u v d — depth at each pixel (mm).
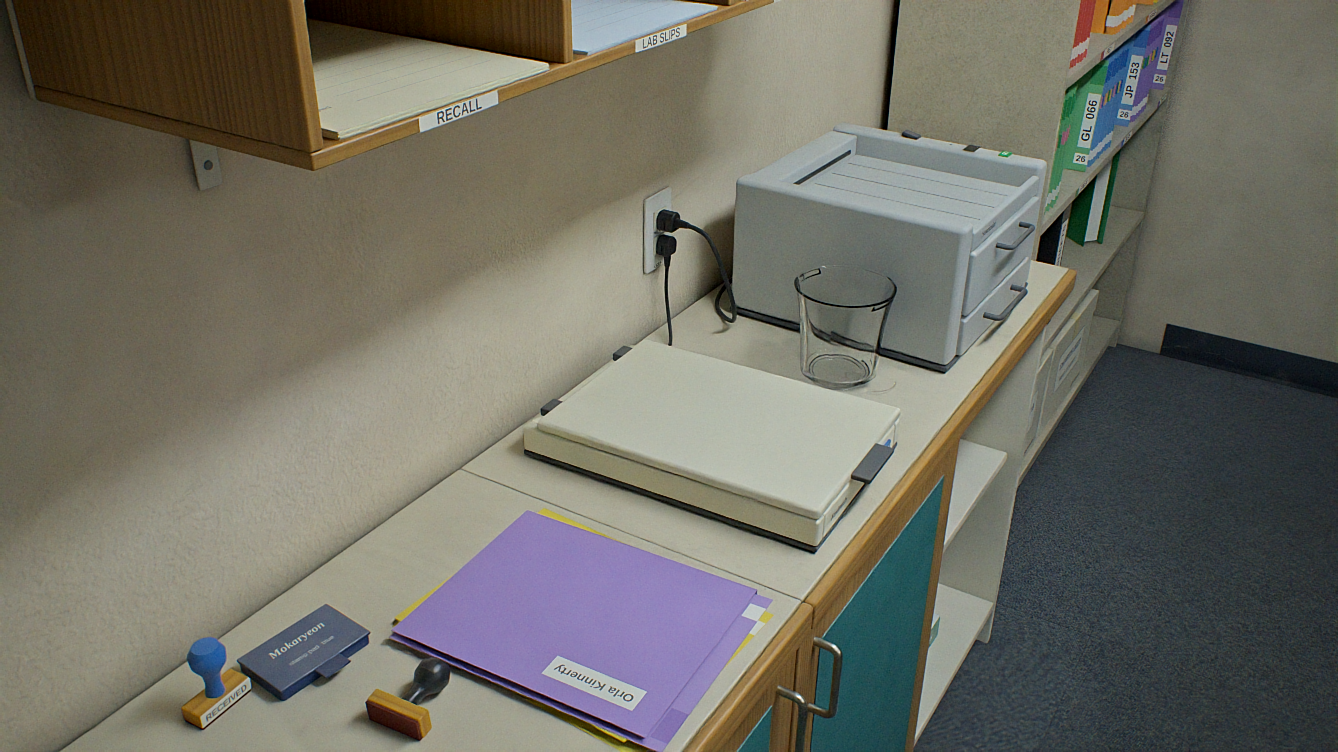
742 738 1201
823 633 1348
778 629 1210
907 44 2290
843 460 1378
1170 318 3514
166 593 1119
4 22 851
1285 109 3126
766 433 1428
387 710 1069
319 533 1280
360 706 1106
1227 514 2844
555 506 1393
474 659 1141
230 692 1096
